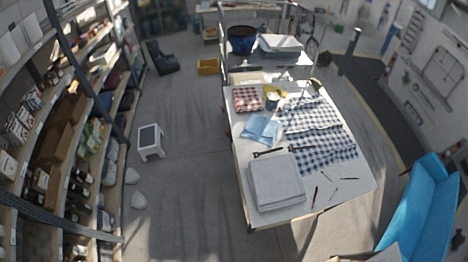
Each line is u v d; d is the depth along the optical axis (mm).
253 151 1067
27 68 713
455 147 1544
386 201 1722
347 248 1449
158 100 2562
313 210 867
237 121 1194
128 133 2065
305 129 1173
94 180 1243
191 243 1491
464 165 1712
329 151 1078
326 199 901
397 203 1691
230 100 1305
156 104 2512
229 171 1954
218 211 1697
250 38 1283
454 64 1275
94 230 1011
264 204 825
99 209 1392
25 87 728
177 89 2708
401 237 1049
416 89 2314
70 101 1291
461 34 3290
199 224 1608
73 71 983
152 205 1676
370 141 2250
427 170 1447
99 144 1463
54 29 641
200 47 3530
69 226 744
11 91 550
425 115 2205
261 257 1443
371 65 3631
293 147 1088
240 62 1399
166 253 1405
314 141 1121
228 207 1725
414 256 913
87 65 1644
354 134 2310
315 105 1308
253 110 1215
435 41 1555
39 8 612
